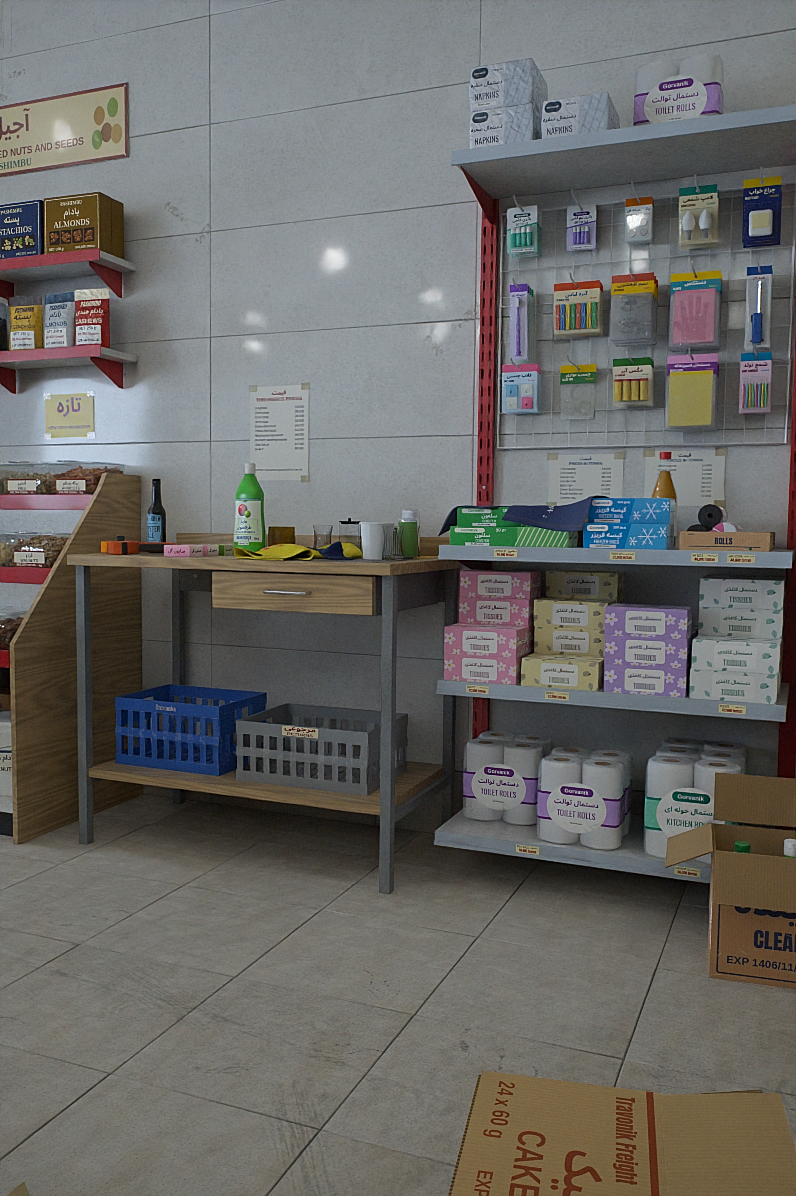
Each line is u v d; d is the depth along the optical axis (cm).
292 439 317.7
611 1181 102.9
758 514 266.6
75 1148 152.3
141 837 301.8
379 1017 193.7
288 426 317.9
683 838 228.1
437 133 293.2
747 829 228.9
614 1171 104.5
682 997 203.4
